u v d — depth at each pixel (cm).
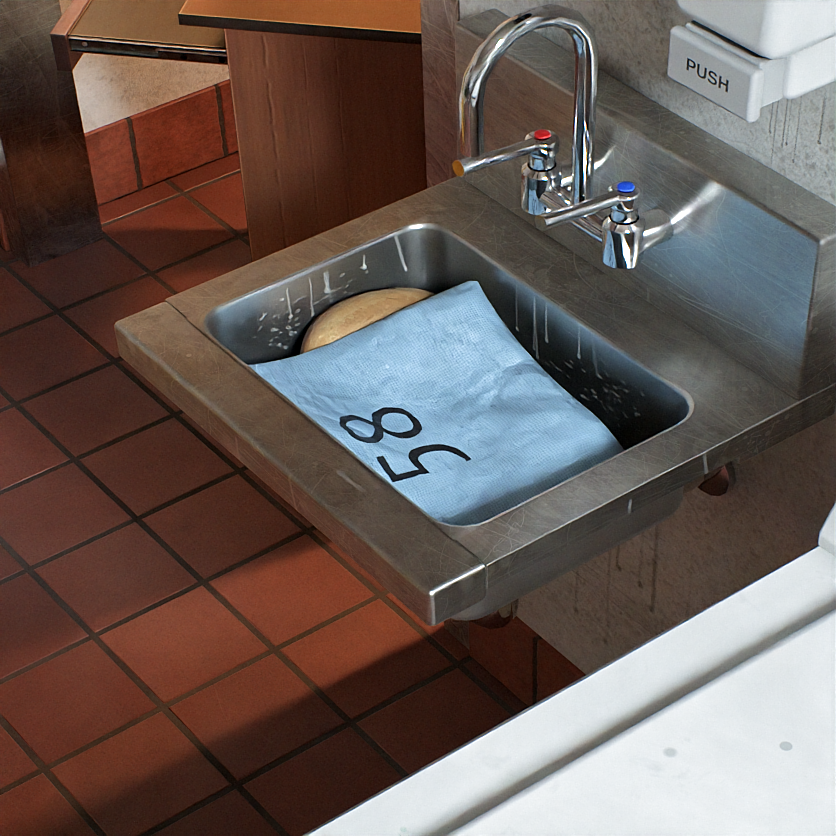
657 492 167.3
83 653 265.0
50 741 254.3
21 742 254.4
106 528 282.1
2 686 261.2
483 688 259.0
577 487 165.1
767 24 147.6
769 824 130.6
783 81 153.5
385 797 135.7
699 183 168.4
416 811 134.8
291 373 184.4
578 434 175.4
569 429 175.8
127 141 334.0
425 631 266.5
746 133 170.0
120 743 253.7
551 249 188.9
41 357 310.0
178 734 254.5
